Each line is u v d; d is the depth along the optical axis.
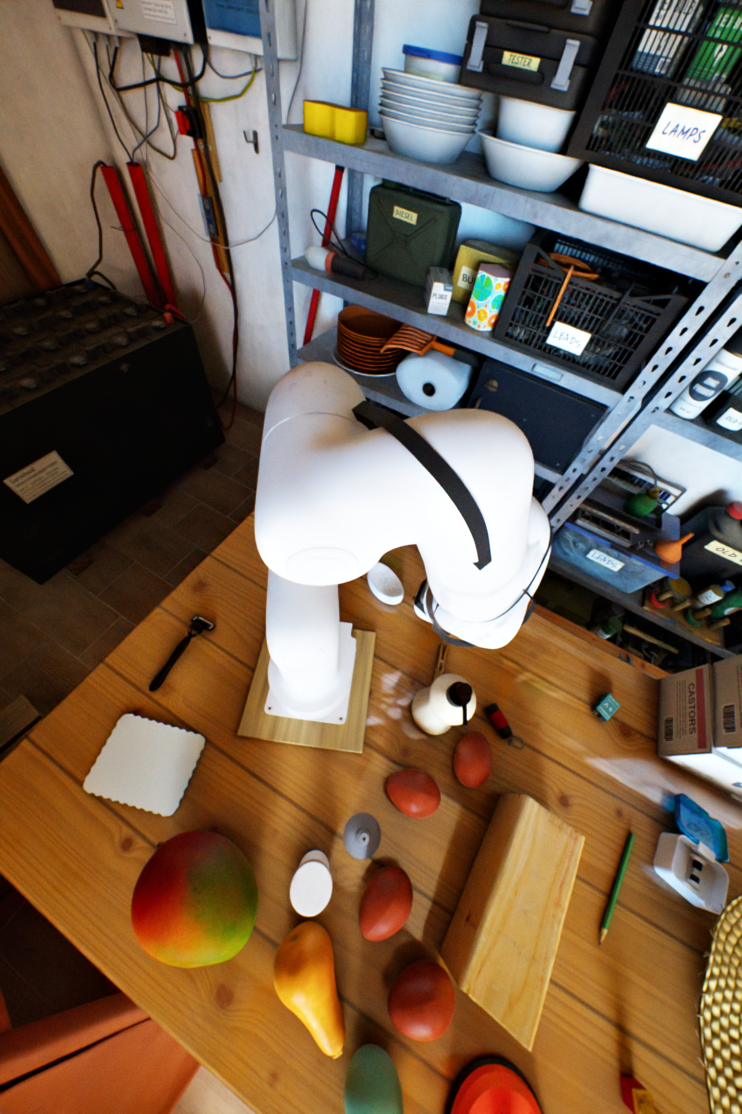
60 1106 0.504
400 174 0.699
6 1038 0.420
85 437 1.196
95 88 1.226
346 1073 0.360
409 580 0.716
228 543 0.710
